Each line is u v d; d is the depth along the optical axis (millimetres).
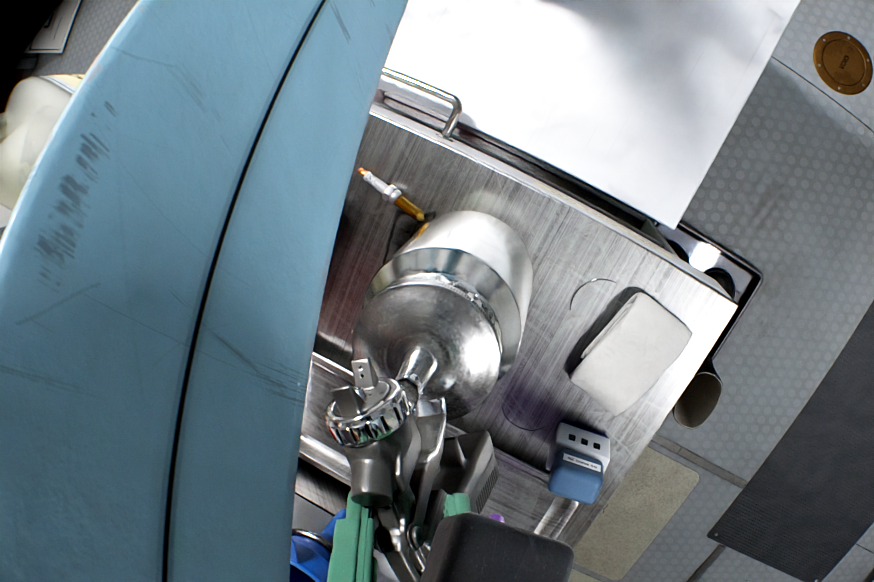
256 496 52
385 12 76
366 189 474
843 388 1475
